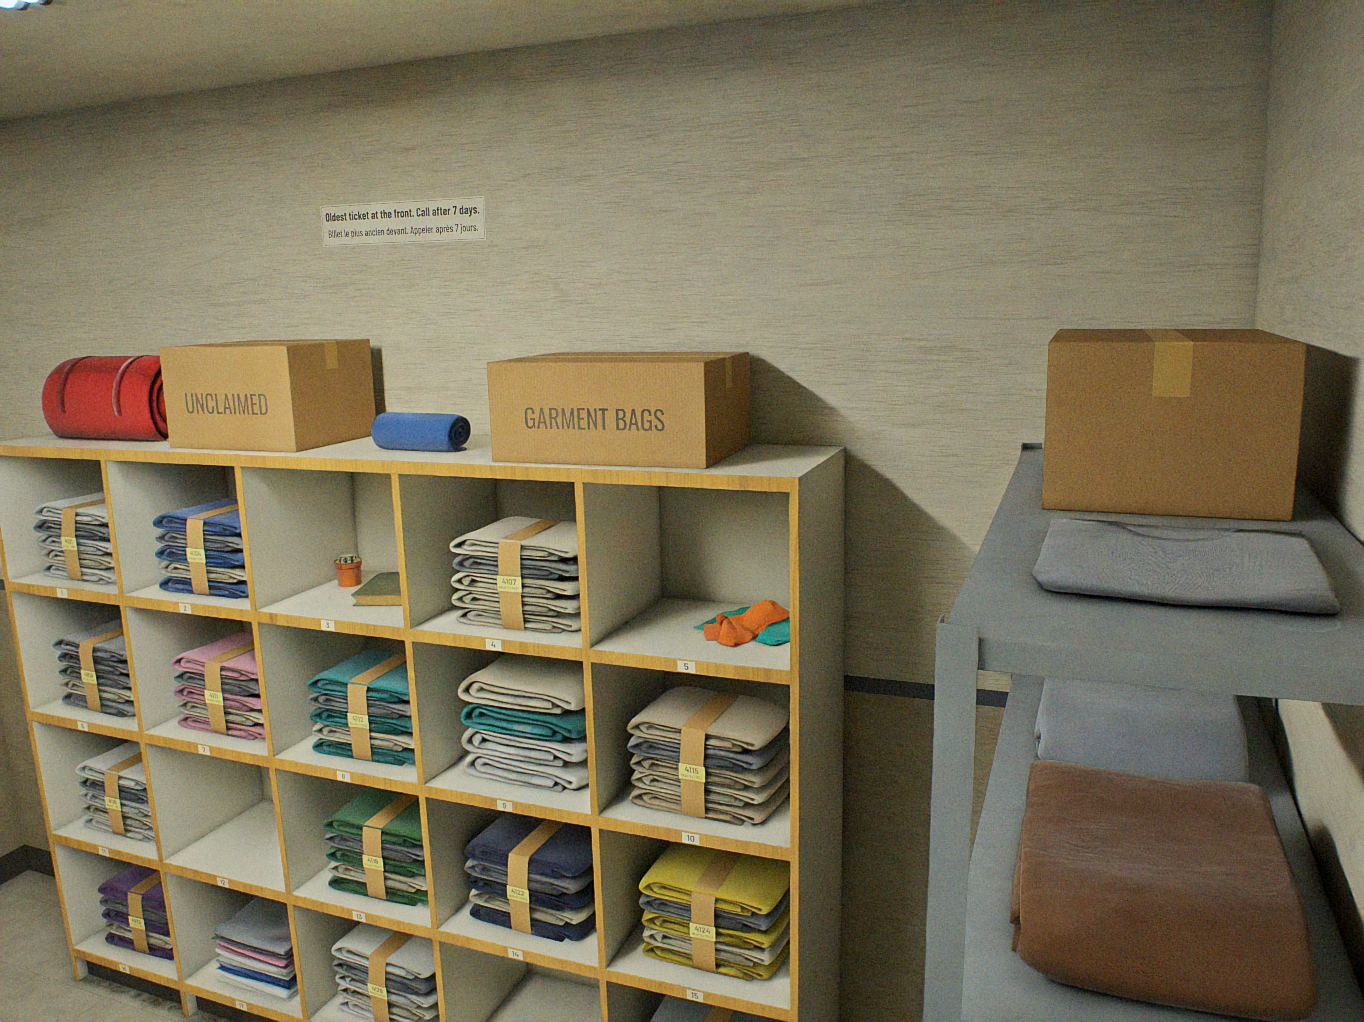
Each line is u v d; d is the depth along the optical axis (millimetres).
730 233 2437
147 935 3171
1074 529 1195
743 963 2395
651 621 2480
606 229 2545
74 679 3060
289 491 2725
